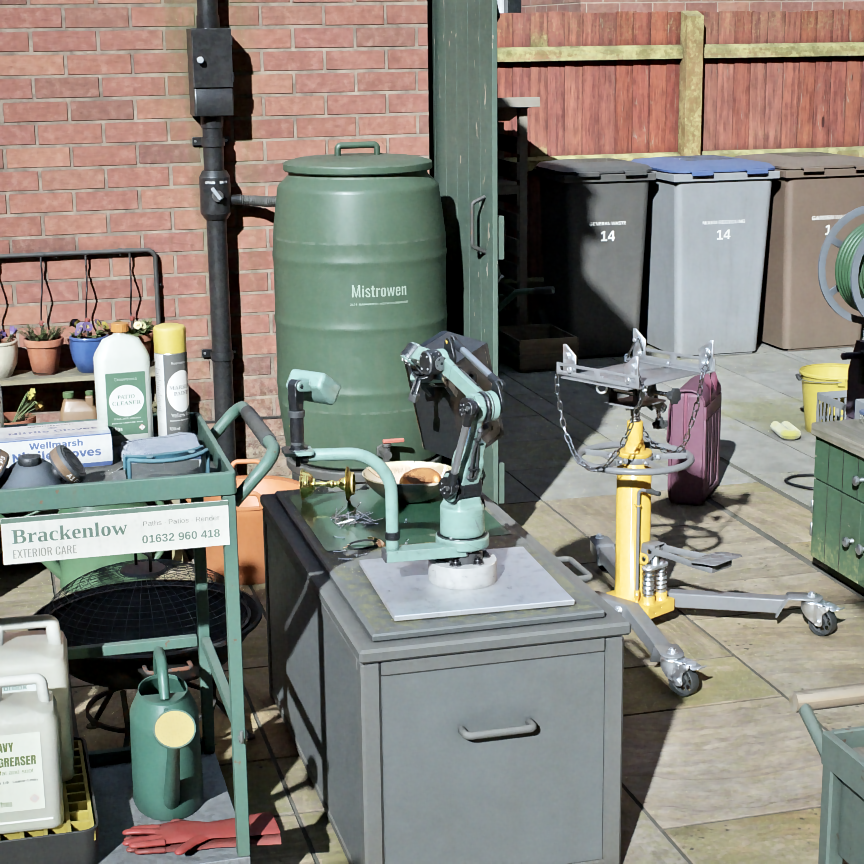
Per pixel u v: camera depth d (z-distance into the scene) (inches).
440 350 135.68
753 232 342.77
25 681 123.05
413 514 156.79
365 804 127.36
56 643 132.10
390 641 125.96
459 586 133.74
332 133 222.31
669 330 347.69
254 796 149.07
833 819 82.77
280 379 213.29
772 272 352.68
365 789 127.05
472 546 133.74
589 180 336.40
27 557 116.22
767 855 137.28
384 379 206.58
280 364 212.71
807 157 348.02
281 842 127.39
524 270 347.84
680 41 368.19
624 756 156.37
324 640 139.45
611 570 200.75
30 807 122.97
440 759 128.23
